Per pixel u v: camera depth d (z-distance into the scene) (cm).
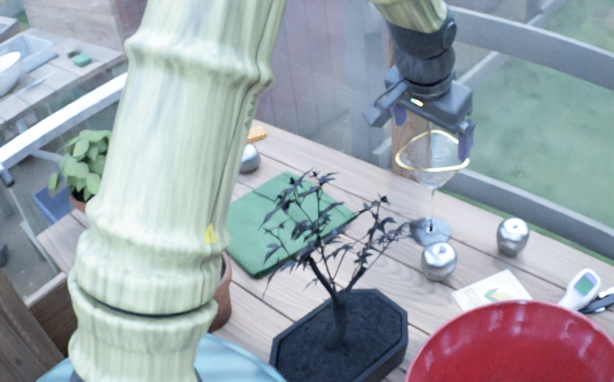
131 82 26.3
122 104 26.9
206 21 24.7
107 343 27.4
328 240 52.1
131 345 27.1
